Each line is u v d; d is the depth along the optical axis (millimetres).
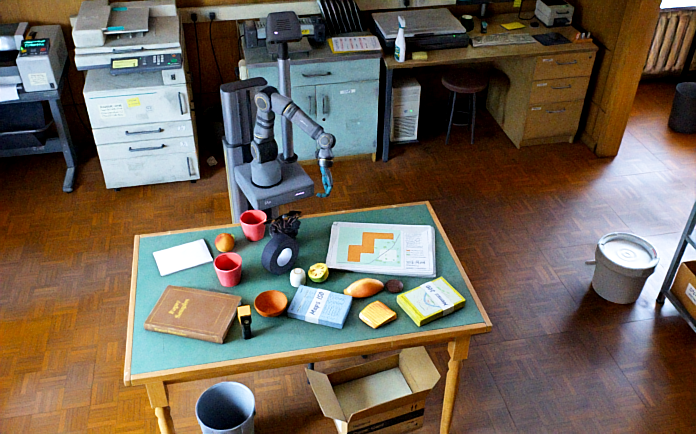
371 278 2611
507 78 4867
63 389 3122
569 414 3013
